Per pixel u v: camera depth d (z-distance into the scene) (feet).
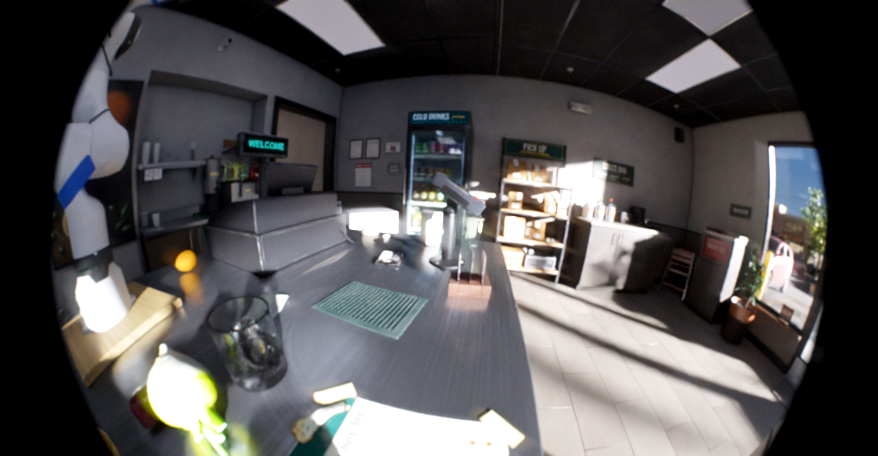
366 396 0.695
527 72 7.595
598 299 7.466
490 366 0.898
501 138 9.085
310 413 0.564
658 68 3.881
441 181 1.967
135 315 0.471
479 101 8.865
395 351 0.970
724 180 4.562
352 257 2.202
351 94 9.871
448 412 0.659
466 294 1.539
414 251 2.543
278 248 1.677
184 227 3.299
